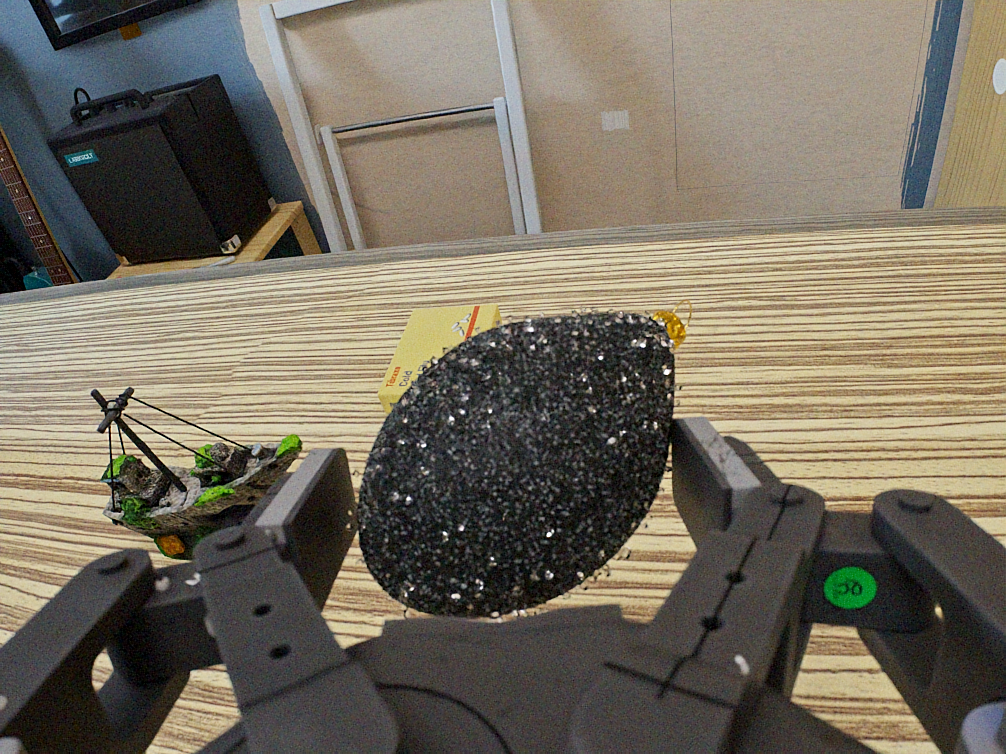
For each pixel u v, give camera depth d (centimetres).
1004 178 70.5
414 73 94.5
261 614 7.4
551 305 46.7
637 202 103.9
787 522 8.8
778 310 41.2
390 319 49.6
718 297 43.5
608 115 94.4
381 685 6.7
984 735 5.6
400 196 110.4
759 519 9.0
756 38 82.8
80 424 47.9
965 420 31.6
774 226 48.9
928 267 41.4
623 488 12.1
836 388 35.3
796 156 93.5
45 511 41.0
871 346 37.1
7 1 93.2
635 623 7.4
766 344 39.1
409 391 13.7
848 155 91.7
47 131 110.9
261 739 5.0
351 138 103.9
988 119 72.8
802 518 8.9
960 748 5.7
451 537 11.7
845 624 9.1
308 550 11.3
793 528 8.7
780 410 35.0
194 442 43.3
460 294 50.2
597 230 53.6
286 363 48.1
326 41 92.8
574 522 11.8
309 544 11.3
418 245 57.9
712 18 82.1
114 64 99.7
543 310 46.4
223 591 7.7
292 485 12.0
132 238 101.1
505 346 13.1
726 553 7.5
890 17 77.1
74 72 101.5
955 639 6.9
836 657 24.6
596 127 96.1
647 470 12.6
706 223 51.1
